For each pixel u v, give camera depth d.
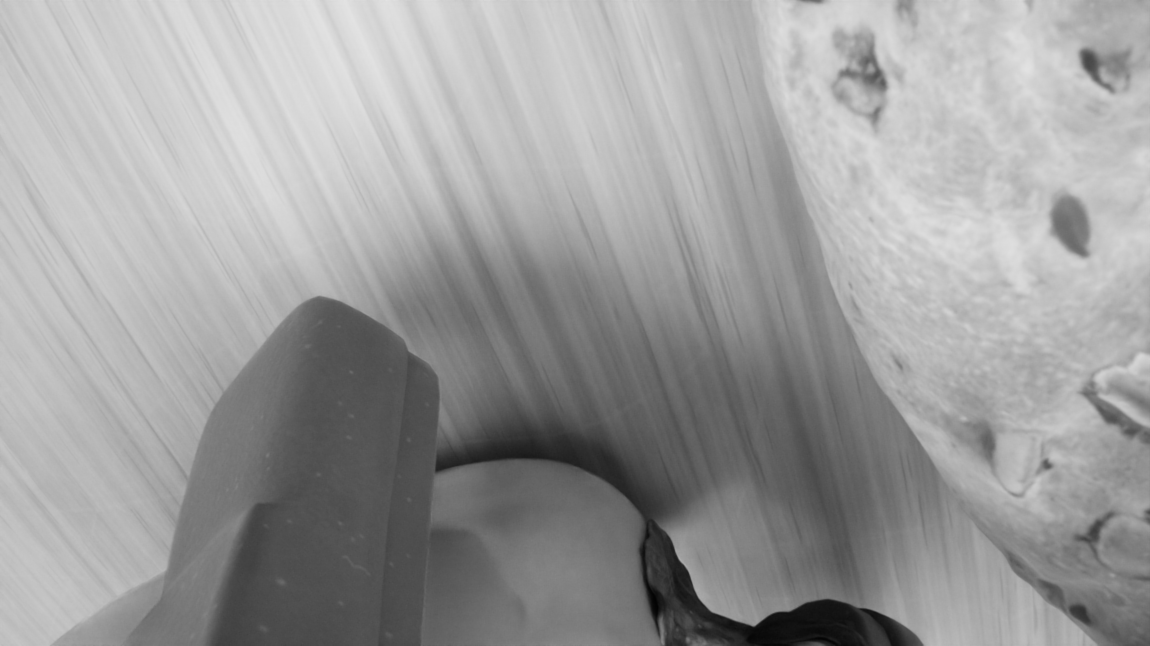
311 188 0.098
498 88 0.089
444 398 0.111
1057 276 0.058
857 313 0.069
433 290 0.103
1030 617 0.117
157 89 0.094
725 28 0.082
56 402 0.122
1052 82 0.053
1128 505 0.065
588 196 0.094
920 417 0.070
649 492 0.114
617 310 0.100
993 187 0.057
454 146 0.093
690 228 0.094
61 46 0.093
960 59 0.054
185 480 0.126
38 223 0.106
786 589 0.120
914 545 0.112
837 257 0.069
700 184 0.091
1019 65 0.054
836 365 0.100
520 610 0.084
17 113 0.098
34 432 0.127
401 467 0.078
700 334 0.100
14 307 0.114
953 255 0.060
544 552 0.088
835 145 0.062
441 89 0.090
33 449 0.129
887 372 0.070
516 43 0.086
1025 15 0.053
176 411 0.119
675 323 0.100
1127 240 0.058
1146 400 0.060
